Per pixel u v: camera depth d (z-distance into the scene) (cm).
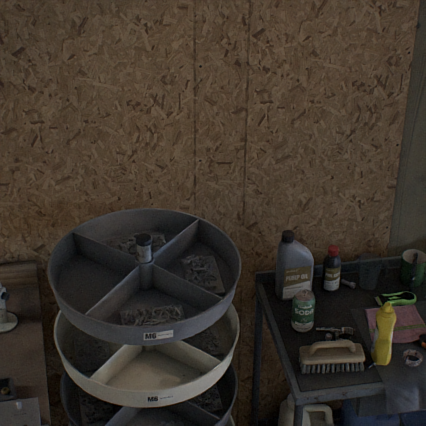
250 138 308.7
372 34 296.3
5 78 284.0
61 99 290.5
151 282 287.4
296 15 288.8
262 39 291.1
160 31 284.3
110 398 282.9
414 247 345.3
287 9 287.3
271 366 362.9
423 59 305.3
